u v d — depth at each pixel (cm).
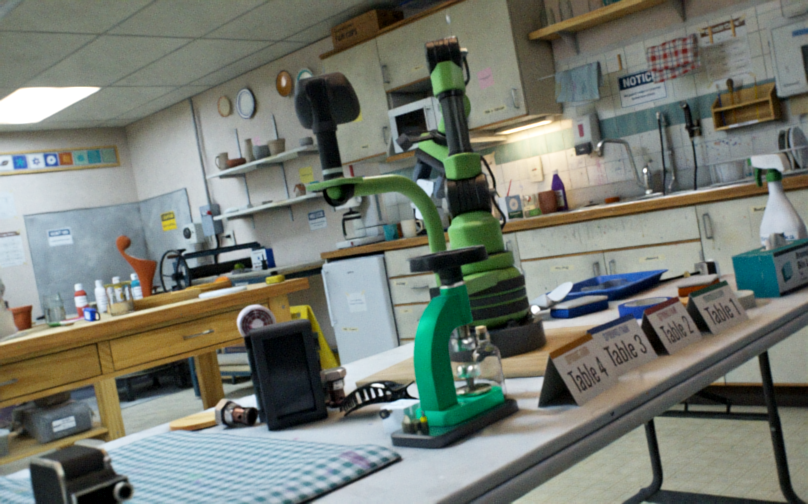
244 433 122.0
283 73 597.3
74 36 457.8
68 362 255.1
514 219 416.2
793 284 159.7
